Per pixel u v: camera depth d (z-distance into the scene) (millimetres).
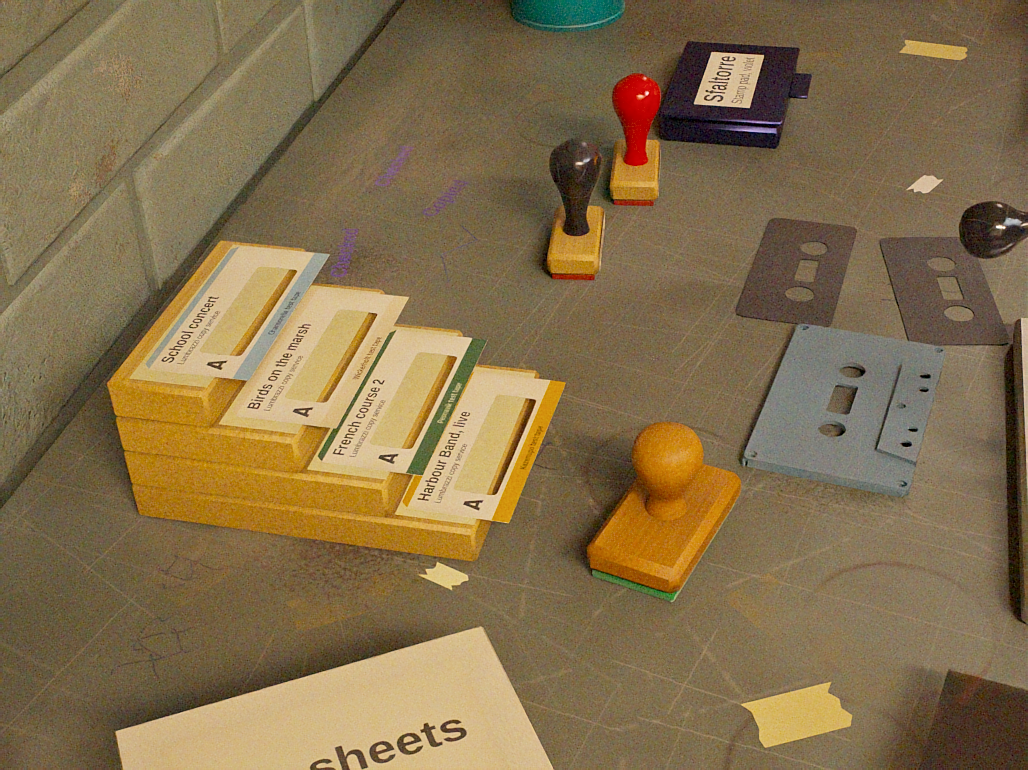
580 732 486
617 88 749
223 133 798
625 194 760
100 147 675
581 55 920
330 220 765
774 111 811
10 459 635
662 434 530
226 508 567
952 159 793
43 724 498
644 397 632
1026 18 939
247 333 569
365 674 442
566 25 947
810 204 760
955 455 594
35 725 498
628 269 716
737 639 517
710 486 559
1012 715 486
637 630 522
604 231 746
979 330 663
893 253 718
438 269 722
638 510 549
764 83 839
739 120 804
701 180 785
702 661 509
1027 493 555
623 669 508
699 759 476
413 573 550
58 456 615
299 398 559
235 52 812
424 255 734
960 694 494
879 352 645
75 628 534
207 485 562
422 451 556
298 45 885
